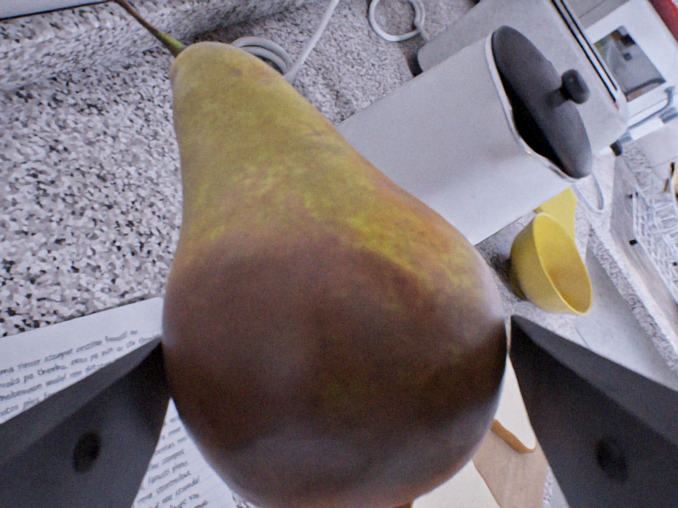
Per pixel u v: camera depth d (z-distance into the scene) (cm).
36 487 6.9
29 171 31.0
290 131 10.6
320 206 8.8
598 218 109.6
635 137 121.5
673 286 124.9
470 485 42.7
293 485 8.1
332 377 7.6
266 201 9.0
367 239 8.4
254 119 10.7
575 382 7.7
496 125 30.3
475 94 31.7
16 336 27.0
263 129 10.6
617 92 71.8
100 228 32.6
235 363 7.9
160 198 36.5
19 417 7.6
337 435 7.7
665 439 5.9
